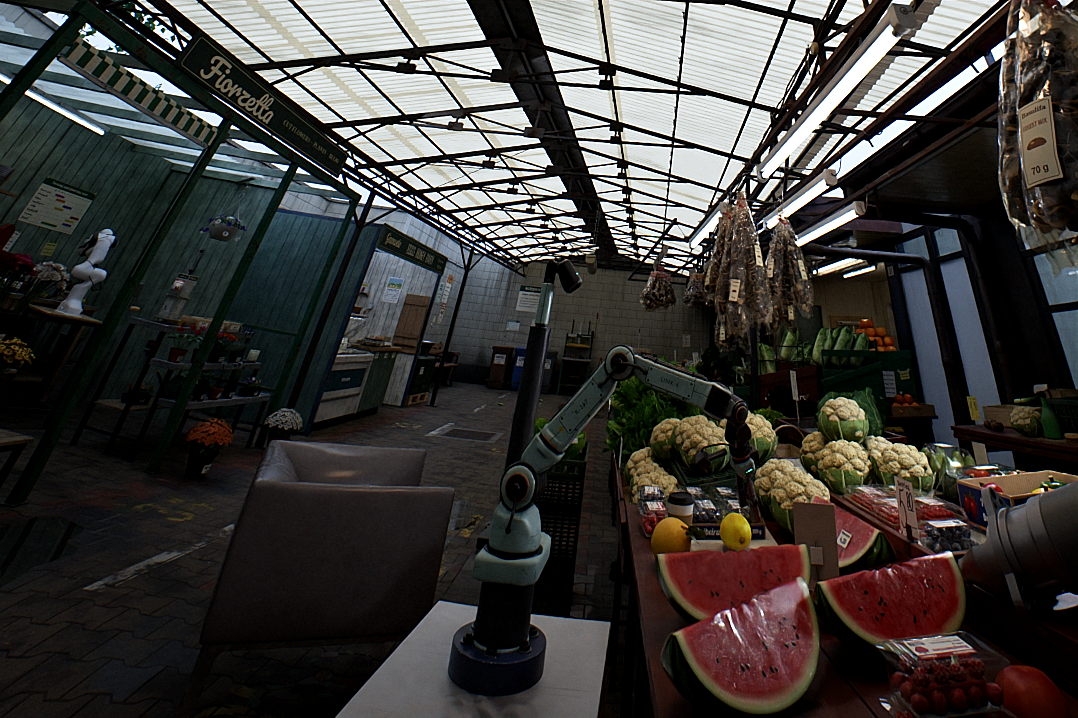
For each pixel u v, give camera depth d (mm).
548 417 7255
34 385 3098
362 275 5231
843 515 902
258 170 4491
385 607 1219
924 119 1778
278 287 4995
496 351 10499
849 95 3268
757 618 527
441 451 4504
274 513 1206
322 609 1136
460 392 8871
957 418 3135
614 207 8368
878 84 3123
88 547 1582
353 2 3391
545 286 1118
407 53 3857
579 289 12144
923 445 3553
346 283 5153
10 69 2963
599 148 5881
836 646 590
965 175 2937
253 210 4788
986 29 1246
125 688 1044
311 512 1257
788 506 1039
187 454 2970
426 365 7367
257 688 1132
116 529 1768
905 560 824
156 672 1106
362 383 5364
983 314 3230
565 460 2225
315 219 5526
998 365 3008
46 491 1896
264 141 3554
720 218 2526
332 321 4889
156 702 1024
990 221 3370
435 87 4521
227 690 1101
